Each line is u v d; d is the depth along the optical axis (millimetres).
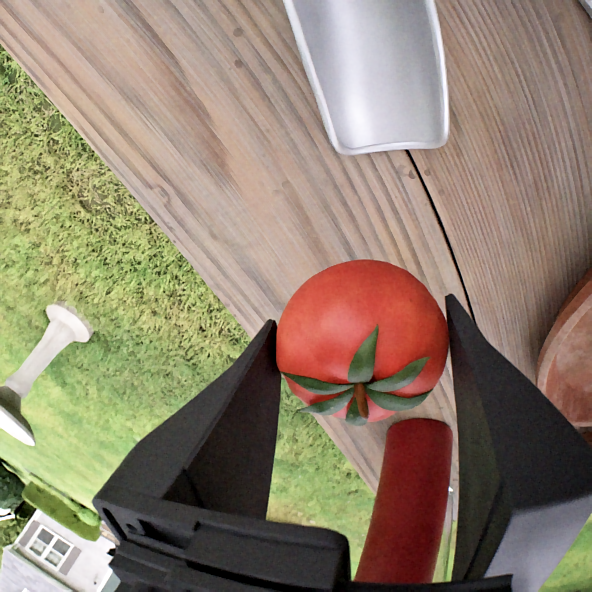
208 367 1645
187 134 180
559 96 77
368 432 252
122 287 1626
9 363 3410
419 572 133
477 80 97
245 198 186
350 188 153
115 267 1527
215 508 85
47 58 190
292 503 2328
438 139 107
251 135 163
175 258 1316
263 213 186
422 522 156
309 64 108
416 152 127
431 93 103
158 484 77
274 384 121
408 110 117
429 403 201
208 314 1431
